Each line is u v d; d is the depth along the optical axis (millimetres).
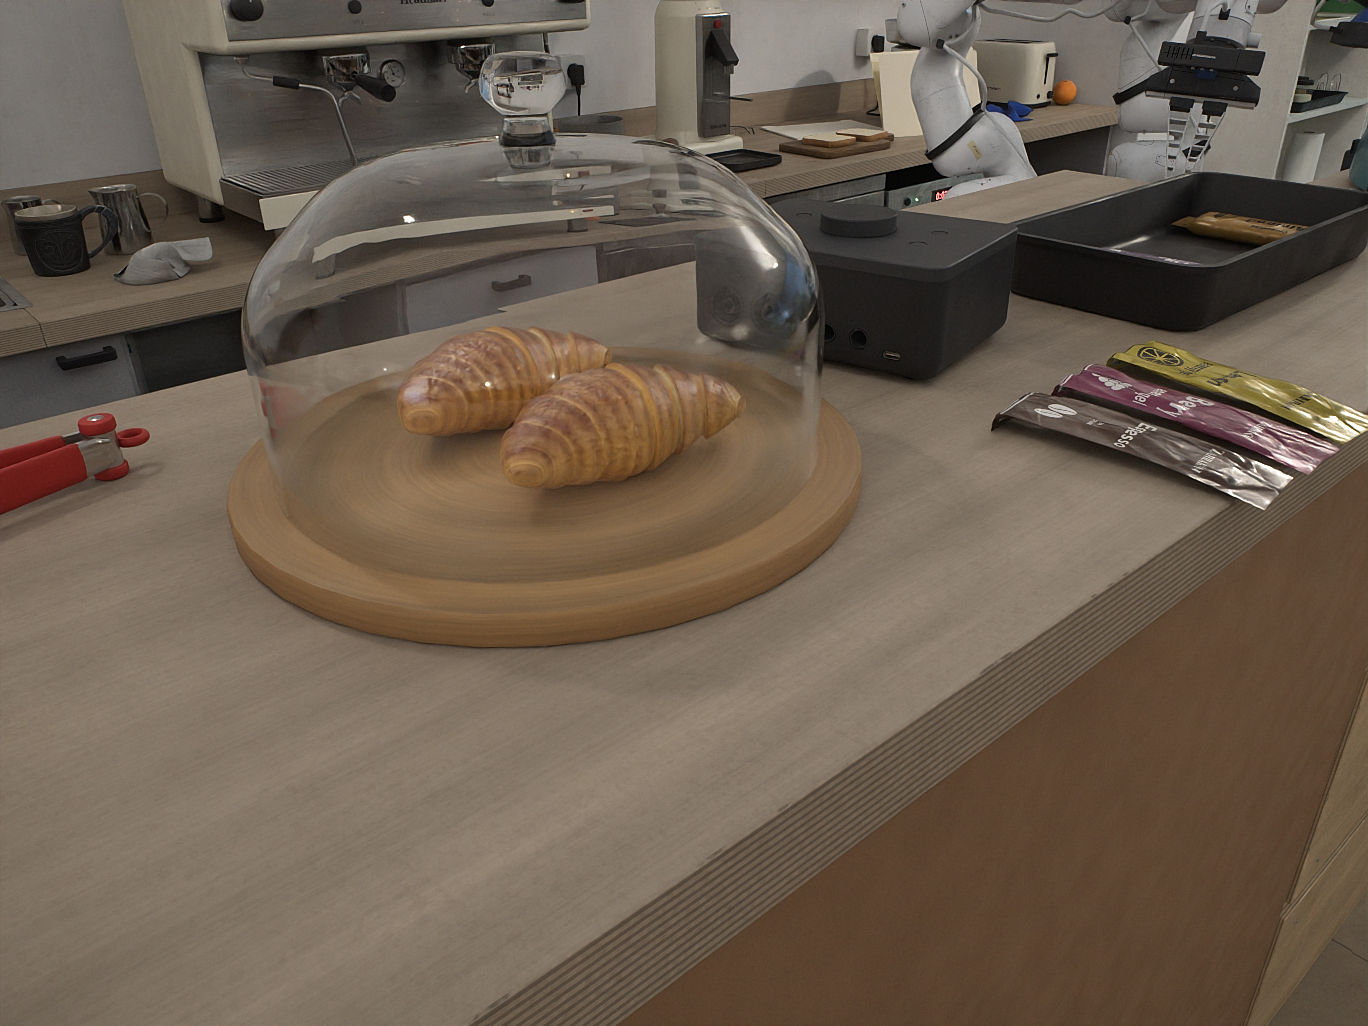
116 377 1684
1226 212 903
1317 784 1131
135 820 309
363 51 1860
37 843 301
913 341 586
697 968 424
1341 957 1633
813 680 362
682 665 371
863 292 592
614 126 2472
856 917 503
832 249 602
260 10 1667
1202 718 766
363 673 370
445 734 340
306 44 1761
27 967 264
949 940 591
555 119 2705
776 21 3094
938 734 359
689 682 362
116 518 475
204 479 509
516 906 279
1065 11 1632
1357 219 780
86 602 414
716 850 295
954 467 507
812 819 322
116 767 329
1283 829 1095
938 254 588
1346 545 866
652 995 297
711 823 304
